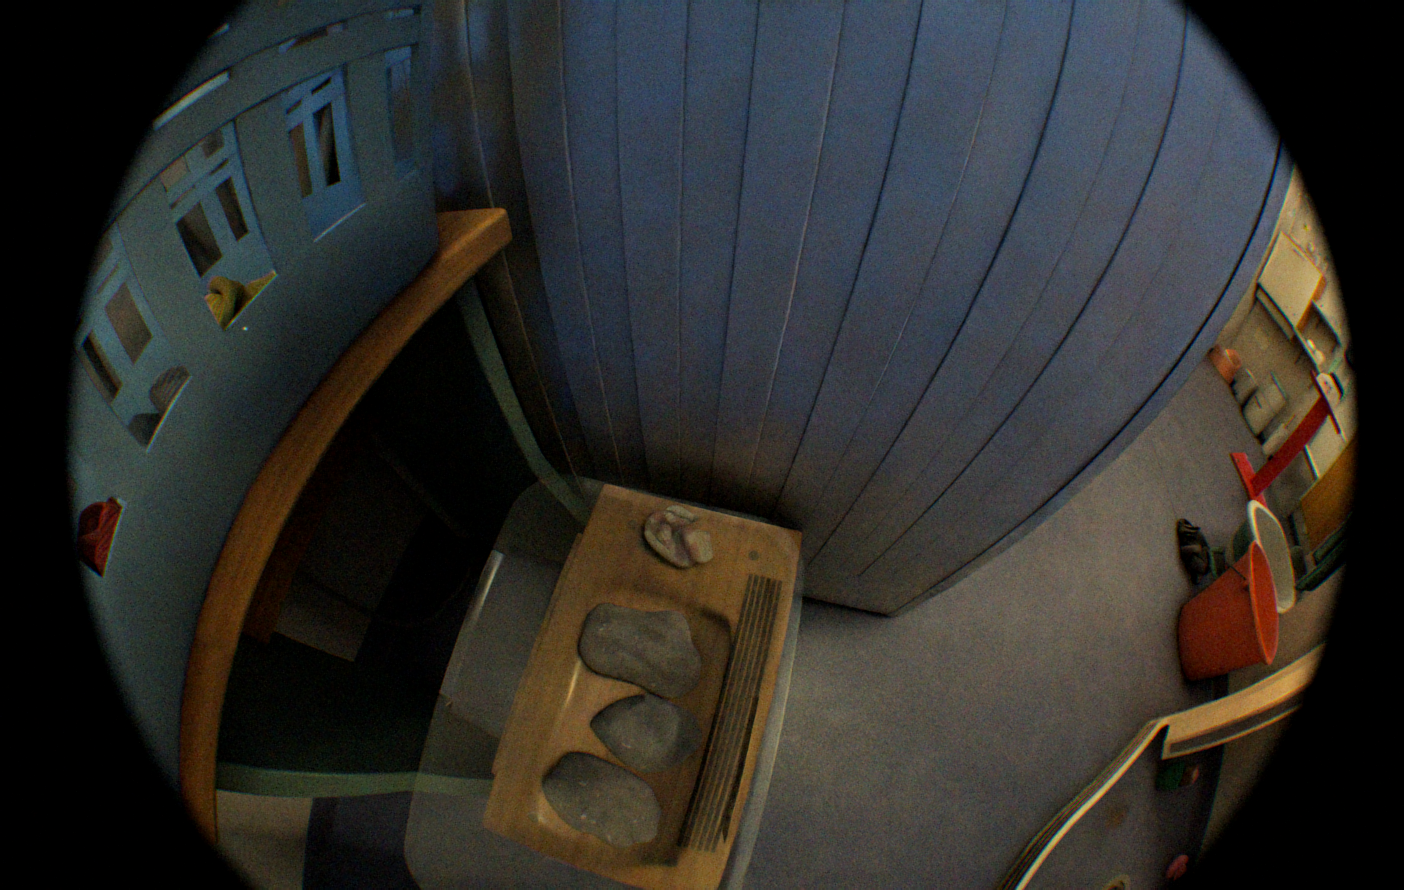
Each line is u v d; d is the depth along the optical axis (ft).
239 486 0.174
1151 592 1.559
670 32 0.327
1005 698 1.340
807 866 0.951
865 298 0.572
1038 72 0.220
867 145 0.397
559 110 0.439
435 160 0.529
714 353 0.759
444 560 1.643
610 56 0.367
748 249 0.568
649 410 0.941
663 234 0.584
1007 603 1.637
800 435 0.866
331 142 0.469
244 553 0.189
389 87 0.259
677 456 1.056
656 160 0.487
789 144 0.425
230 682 0.222
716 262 0.607
